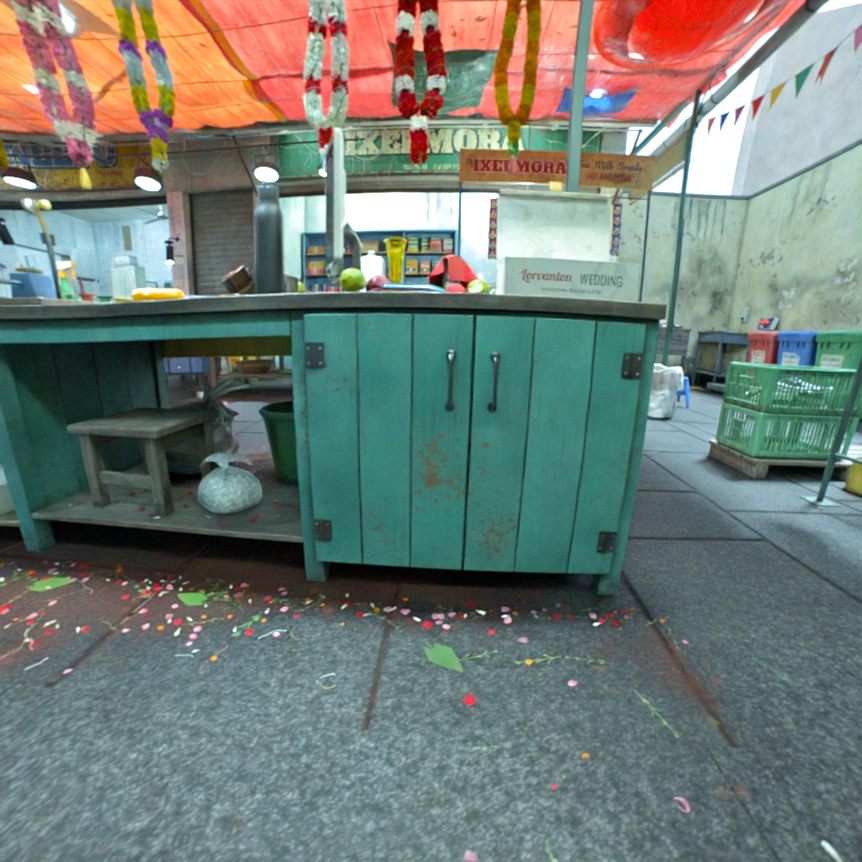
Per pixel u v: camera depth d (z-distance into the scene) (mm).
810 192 4520
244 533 1090
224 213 5042
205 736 641
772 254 5041
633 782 580
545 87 3156
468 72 2867
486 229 5902
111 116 3654
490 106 3515
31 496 1140
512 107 3525
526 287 898
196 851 490
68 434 1279
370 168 4612
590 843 505
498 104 1386
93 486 1177
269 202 918
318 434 977
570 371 895
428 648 876
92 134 1525
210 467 1357
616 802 553
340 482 1006
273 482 1456
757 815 541
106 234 7324
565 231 1049
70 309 936
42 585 1011
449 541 1026
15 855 495
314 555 1087
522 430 938
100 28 2545
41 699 692
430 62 1352
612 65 2817
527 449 949
